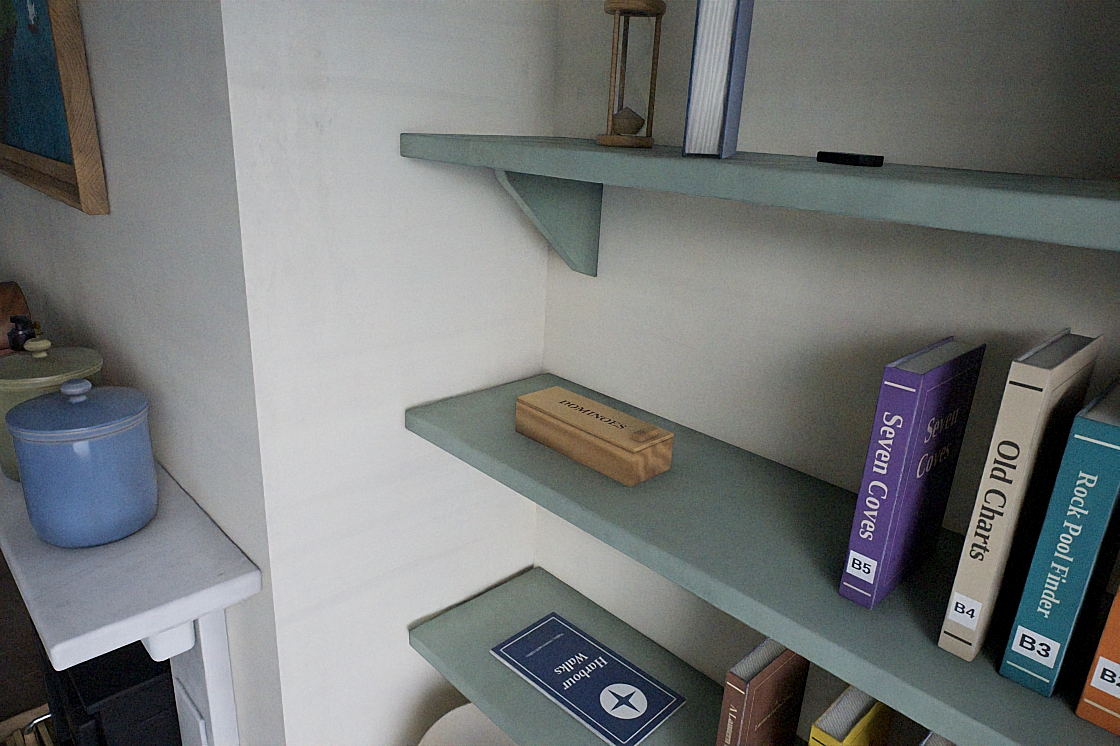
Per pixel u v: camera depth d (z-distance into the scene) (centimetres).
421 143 74.6
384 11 74.1
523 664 91.6
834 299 71.0
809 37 68.0
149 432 89.9
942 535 65.9
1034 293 58.9
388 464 89.6
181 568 83.3
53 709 163.4
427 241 84.9
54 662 71.0
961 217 40.3
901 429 50.7
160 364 97.9
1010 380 45.0
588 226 89.0
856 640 51.7
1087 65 53.8
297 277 75.2
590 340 95.9
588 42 86.7
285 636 85.9
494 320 95.2
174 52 73.6
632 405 92.2
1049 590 46.0
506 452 77.6
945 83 60.6
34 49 107.6
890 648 51.1
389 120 77.6
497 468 75.8
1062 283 57.4
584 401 81.4
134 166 89.8
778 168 47.6
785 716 73.8
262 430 77.1
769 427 79.0
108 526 85.7
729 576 58.3
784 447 78.1
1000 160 58.9
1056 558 45.3
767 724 70.9
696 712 86.1
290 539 82.9
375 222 79.7
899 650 51.0
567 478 72.7
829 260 70.6
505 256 93.6
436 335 89.4
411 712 104.0
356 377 83.2
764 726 70.5
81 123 95.0
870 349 69.4
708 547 62.1
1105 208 35.7
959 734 45.9
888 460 51.8
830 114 67.9
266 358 75.3
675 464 76.9
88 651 72.7
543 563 112.2
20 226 151.7
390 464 89.8
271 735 93.8
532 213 82.6
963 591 49.5
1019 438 45.3
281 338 75.8
